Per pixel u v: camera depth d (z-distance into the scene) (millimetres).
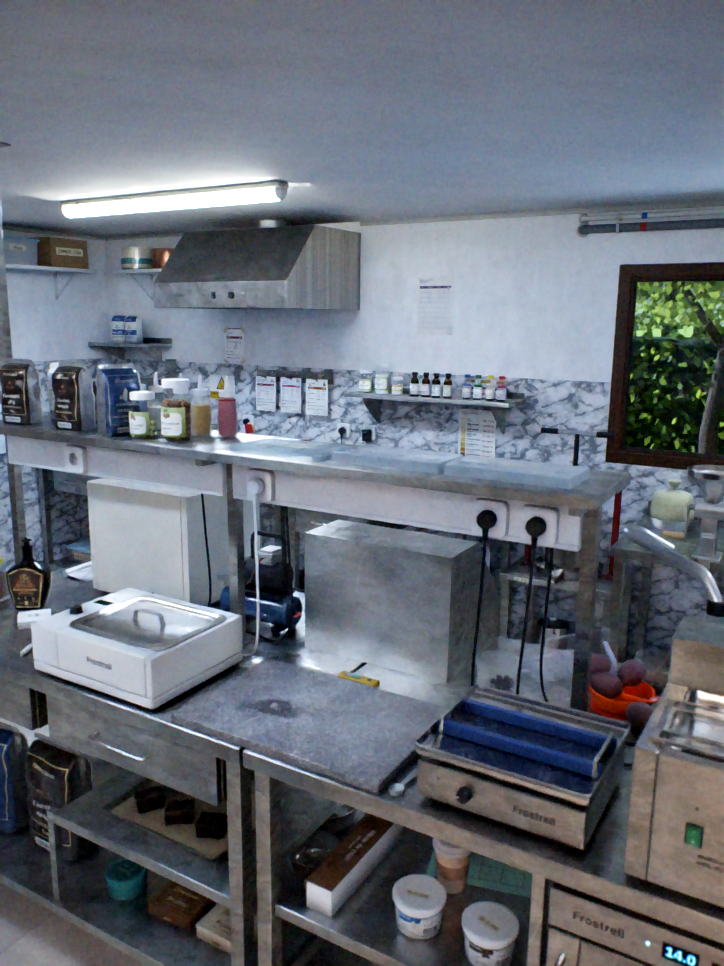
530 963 1464
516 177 2974
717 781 1216
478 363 4174
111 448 2185
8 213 4187
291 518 4116
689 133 2247
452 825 1464
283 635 2324
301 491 2023
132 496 2498
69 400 2314
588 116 2069
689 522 3498
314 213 4068
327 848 2408
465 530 1805
